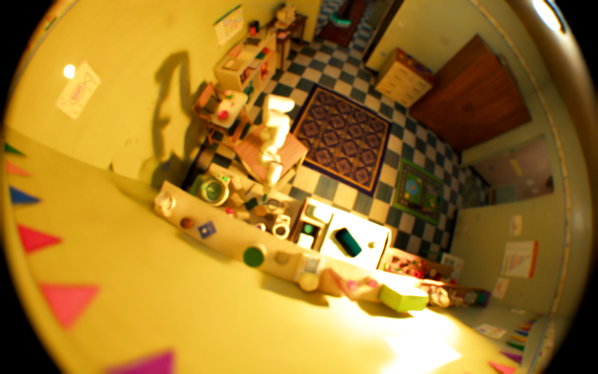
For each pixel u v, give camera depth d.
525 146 1.396
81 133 0.459
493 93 1.347
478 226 1.984
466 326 0.487
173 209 0.804
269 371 0.204
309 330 0.415
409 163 2.706
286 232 1.264
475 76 1.376
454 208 2.727
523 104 0.996
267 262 0.831
